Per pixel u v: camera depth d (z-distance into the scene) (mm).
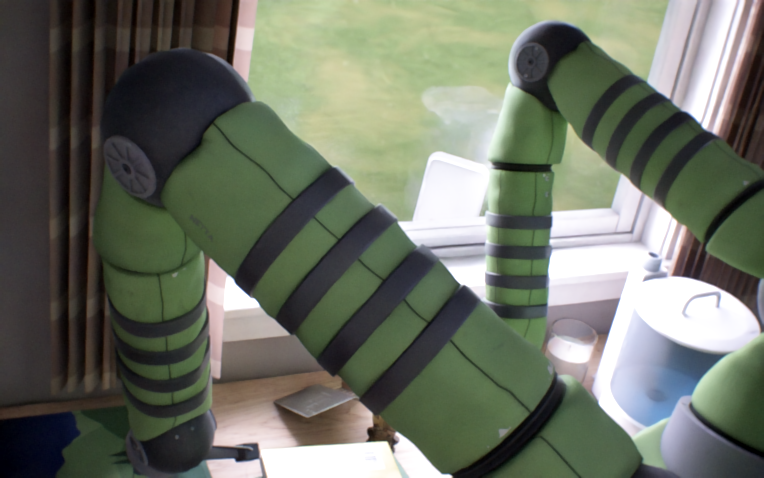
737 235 983
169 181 613
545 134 1154
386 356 596
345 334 597
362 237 603
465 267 1665
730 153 1025
